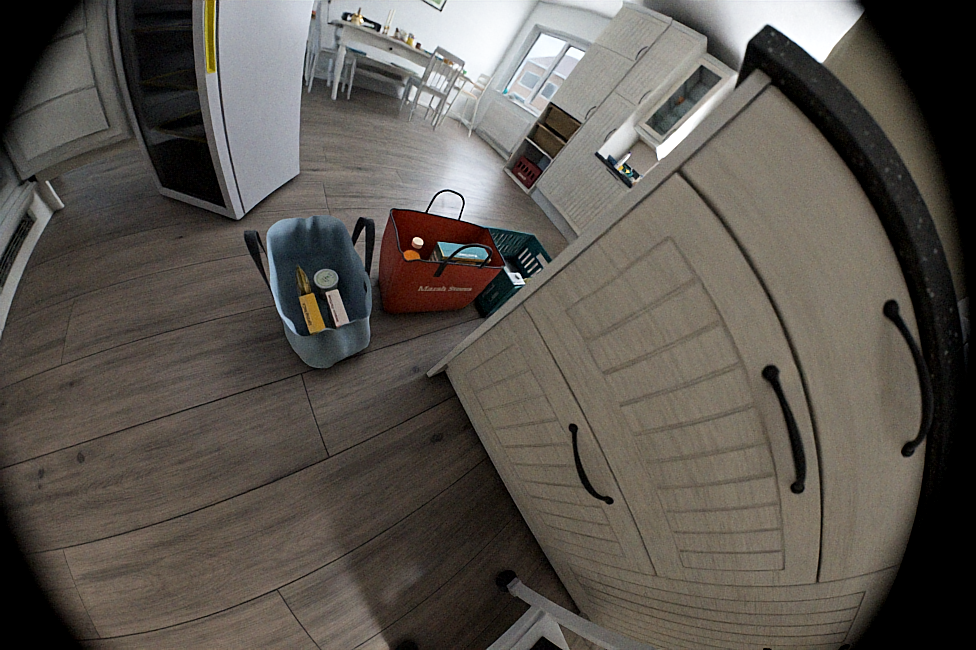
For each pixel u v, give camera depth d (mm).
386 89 2261
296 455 400
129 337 237
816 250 58
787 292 86
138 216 307
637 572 225
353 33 978
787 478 78
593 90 1402
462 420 673
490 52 2217
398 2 1220
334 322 497
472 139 2774
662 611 169
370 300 460
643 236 182
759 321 110
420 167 1405
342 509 391
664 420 196
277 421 412
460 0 1382
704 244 138
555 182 2100
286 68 369
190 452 259
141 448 182
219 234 496
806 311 73
